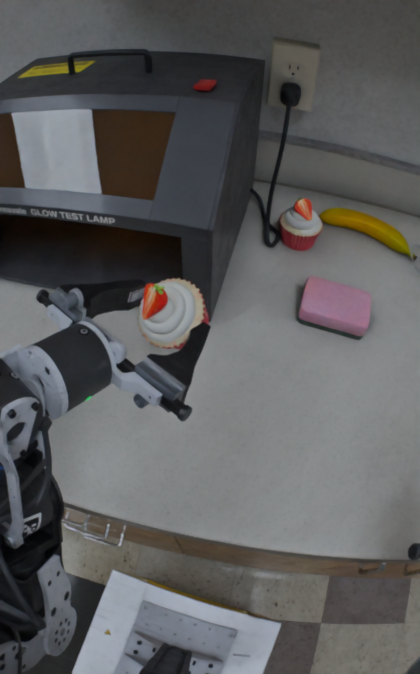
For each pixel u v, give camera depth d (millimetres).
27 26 518
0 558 210
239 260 629
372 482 451
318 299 552
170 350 541
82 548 1190
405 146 622
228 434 483
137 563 1176
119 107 423
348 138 644
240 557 873
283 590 1138
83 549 1188
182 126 417
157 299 362
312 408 502
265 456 469
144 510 431
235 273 615
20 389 248
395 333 566
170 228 436
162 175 426
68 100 430
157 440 476
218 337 554
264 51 539
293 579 1158
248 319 571
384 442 478
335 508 435
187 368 331
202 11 491
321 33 489
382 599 1103
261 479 454
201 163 419
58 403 280
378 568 498
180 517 428
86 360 292
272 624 701
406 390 517
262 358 539
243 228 669
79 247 625
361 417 496
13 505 226
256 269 621
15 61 584
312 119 630
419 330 571
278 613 1095
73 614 316
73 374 282
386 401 508
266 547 412
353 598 1113
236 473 458
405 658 968
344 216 660
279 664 995
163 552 1201
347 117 609
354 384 521
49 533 297
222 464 463
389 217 708
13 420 240
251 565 1042
